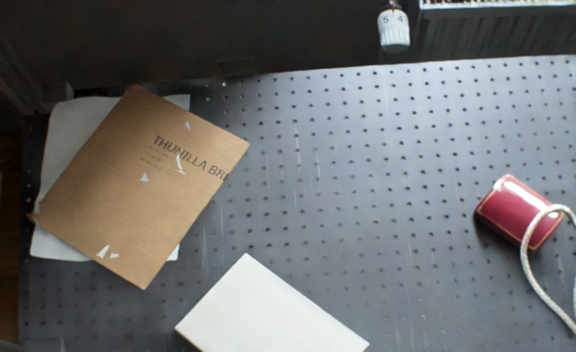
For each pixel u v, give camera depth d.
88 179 1.206
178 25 1.635
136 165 1.209
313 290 1.139
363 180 1.192
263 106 1.239
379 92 1.239
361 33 1.710
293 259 1.156
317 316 1.099
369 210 1.176
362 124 1.222
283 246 1.163
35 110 1.254
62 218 1.186
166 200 1.187
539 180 1.180
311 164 1.204
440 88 1.237
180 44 1.718
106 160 1.212
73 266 1.165
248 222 1.177
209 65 1.827
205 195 1.190
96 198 1.195
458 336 1.107
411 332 1.112
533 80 1.236
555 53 1.563
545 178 1.182
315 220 1.174
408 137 1.212
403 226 1.165
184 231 1.172
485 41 1.516
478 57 1.581
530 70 1.242
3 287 1.985
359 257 1.153
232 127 1.229
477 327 1.110
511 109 1.221
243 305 1.109
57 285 1.156
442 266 1.143
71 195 1.198
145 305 1.141
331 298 1.134
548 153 1.194
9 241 2.026
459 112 1.222
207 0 1.544
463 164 1.194
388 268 1.145
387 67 1.253
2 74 1.121
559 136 1.203
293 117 1.231
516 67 1.245
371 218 1.172
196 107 1.243
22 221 1.192
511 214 1.122
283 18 1.631
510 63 1.248
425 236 1.159
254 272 1.124
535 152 1.195
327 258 1.154
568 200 1.167
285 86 1.249
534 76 1.238
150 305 1.141
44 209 1.192
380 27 1.386
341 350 1.082
